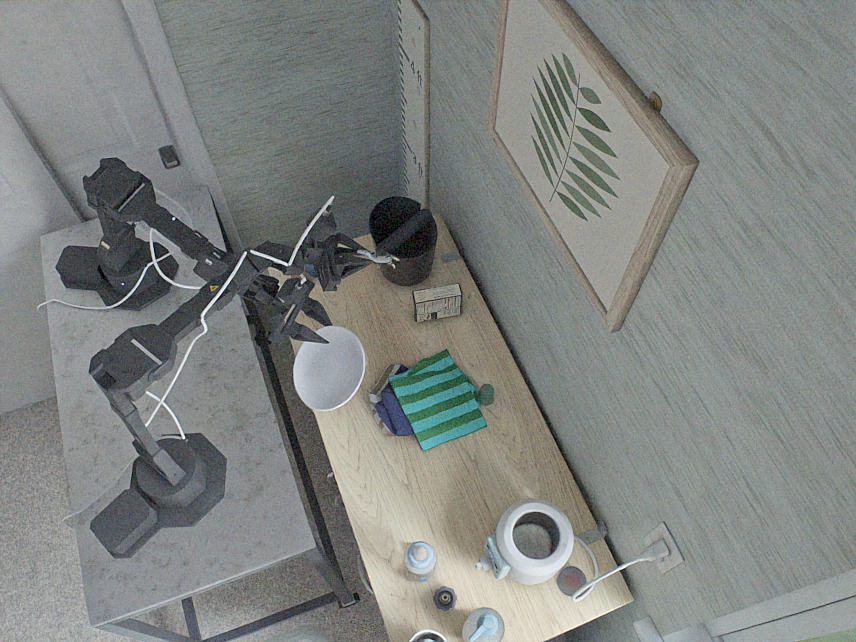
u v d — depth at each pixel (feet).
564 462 4.600
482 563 4.051
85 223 5.818
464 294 5.311
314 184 6.702
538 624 4.058
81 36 4.777
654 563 3.787
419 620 4.076
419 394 4.752
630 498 3.843
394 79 5.960
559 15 2.781
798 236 1.970
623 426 3.636
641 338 3.136
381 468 4.584
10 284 6.291
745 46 1.923
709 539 3.076
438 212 5.976
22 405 7.928
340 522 7.302
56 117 5.211
